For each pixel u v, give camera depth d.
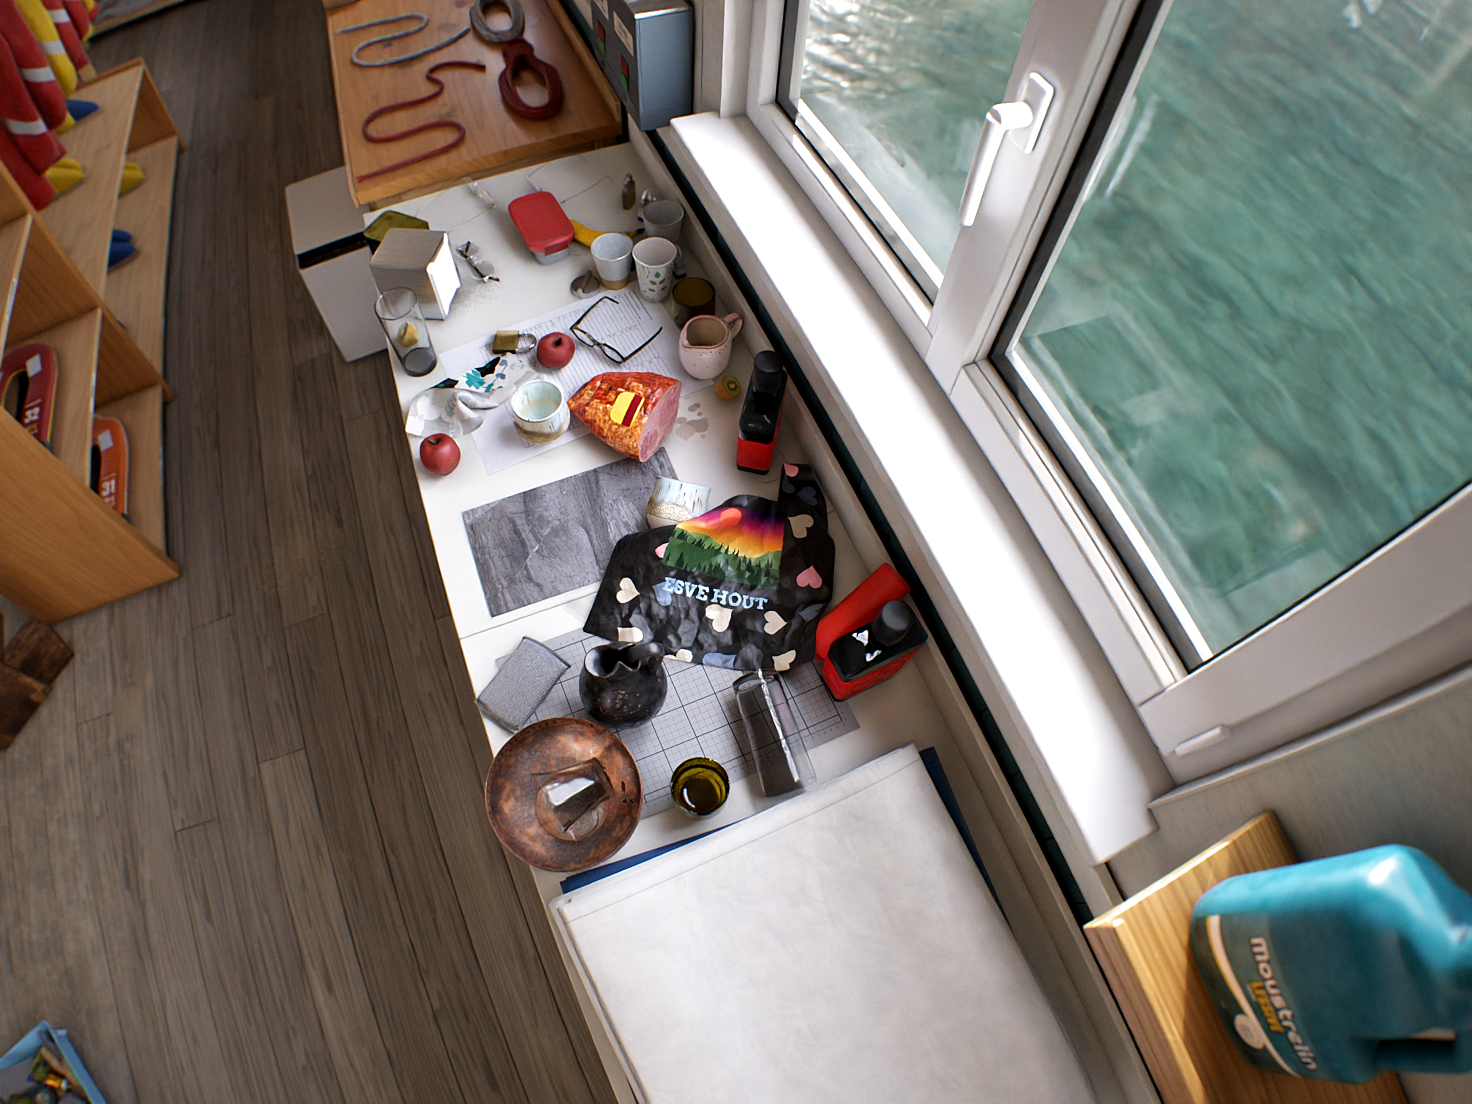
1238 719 0.638
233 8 3.847
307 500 2.319
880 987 0.937
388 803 1.922
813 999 0.938
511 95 1.822
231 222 2.908
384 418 2.465
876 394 1.009
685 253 1.582
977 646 0.875
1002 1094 0.842
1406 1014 0.334
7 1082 1.381
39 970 1.614
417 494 2.341
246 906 1.767
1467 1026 0.307
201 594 2.159
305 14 3.753
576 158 1.722
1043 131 0.634
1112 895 0.865
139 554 2.011
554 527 1.284
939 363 0.955
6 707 1.842
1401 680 0.480
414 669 2.092
